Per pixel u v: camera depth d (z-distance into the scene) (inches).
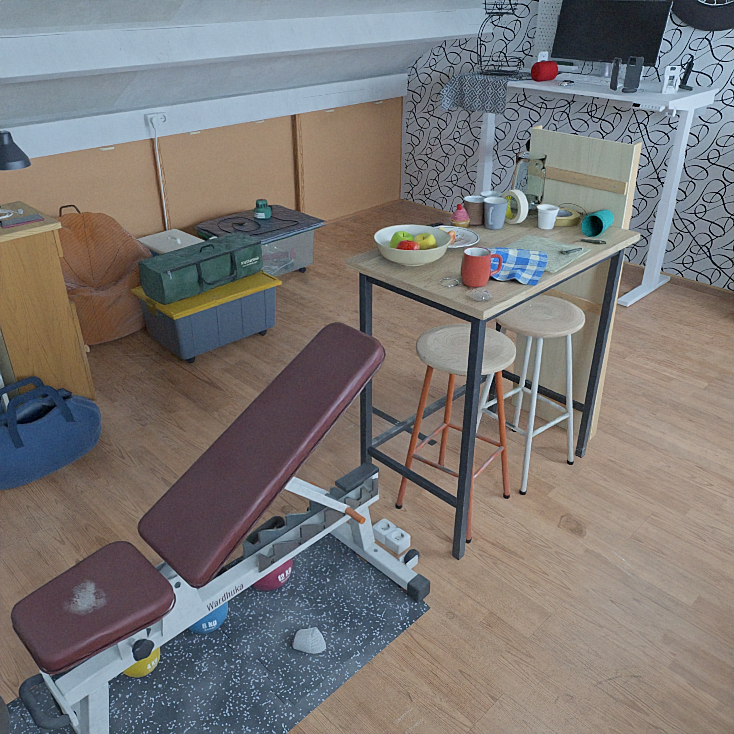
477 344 73.43
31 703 59.32
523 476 99.01
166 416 117.59
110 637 56.96
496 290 74.23
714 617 81.24
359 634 78.67
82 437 105.02
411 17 164.55
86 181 152.85
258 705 71.09
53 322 106.76
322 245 190.11
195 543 63.00
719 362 133.79
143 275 127.65
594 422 110.32
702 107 150.25
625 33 153.44
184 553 62.76
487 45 185.96
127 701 71.48
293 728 69.36
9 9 100.48
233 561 88.81
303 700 71.64
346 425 115.31
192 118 163.57
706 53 149.23
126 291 138.58
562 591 84.62
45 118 143.77
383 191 221.46
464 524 86.40
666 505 98.17
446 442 102.07
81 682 61.35
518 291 74.00
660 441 111.45
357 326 147.16
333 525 80.35
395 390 124.87
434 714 70.67
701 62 150.53
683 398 122.59
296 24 142.80
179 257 129.03
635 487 101.57
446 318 150.54
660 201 152.91
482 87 161.28
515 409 111.07
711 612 81.87
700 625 80.25
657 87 148.89
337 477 103.53
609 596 83.95
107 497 99.60
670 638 78.69
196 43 127.75
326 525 78.60
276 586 82.59
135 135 155.19
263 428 68.57
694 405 120.63
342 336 72.49
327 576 86.17
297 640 75.95
